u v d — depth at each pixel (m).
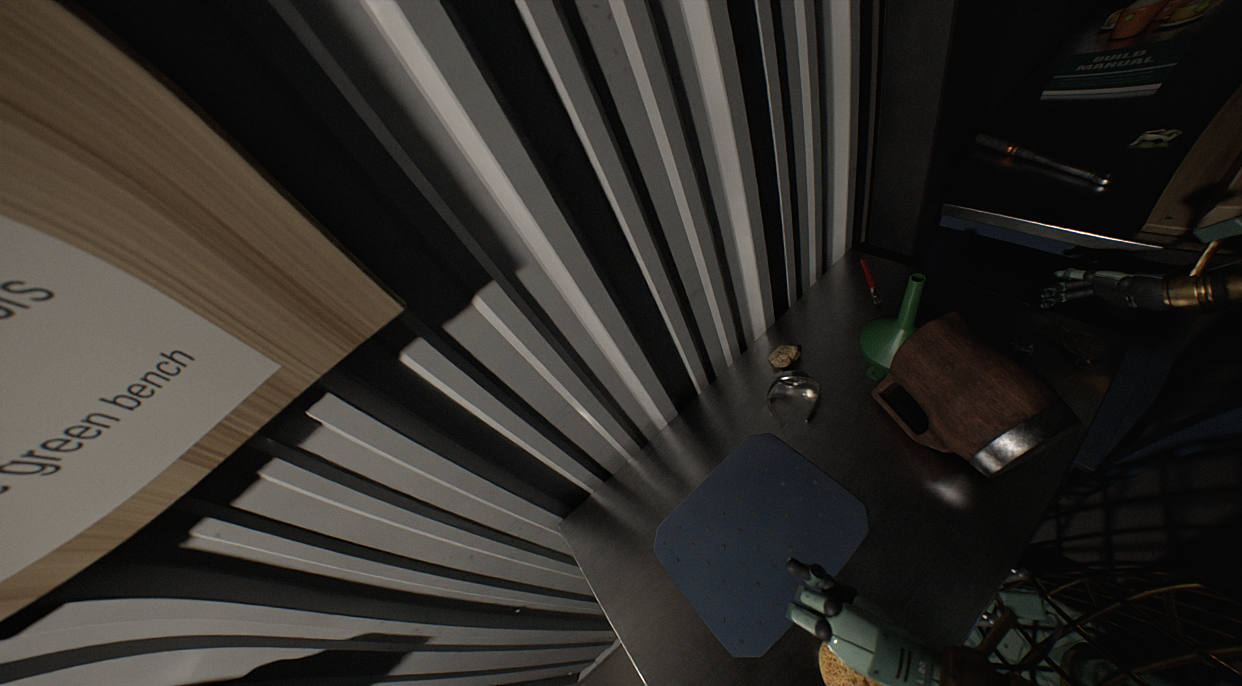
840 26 0.424
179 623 0.283
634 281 0.437
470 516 0.456
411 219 0.264
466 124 0.248
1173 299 0.334
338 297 0.235
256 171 0.179
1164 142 0.570
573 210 0.348
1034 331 0.456
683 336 0.535
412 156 0.250
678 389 0.605
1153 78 0.679
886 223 0.683
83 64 0.131
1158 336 0.902
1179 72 0.677
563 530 0.536
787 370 0.577
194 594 0.266
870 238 0.738
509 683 0.790
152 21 0.150
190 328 0.188
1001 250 1.319
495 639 0.646
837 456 0.462
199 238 0.175
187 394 0.200
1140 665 0.334
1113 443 0.799
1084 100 0.734
